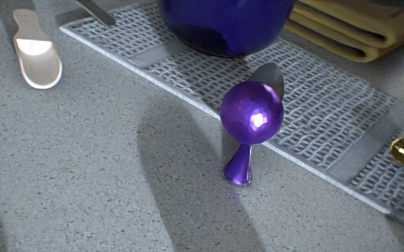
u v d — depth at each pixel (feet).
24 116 1.457
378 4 2.458
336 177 1.569
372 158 1.692
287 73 1.985
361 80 2.093
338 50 2.233
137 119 1.571
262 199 1.435
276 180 1.511
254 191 1.452
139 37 1.922
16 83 1.561
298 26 2.300
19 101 1.501
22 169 1.304
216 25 1.811
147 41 1.914
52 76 1.589
